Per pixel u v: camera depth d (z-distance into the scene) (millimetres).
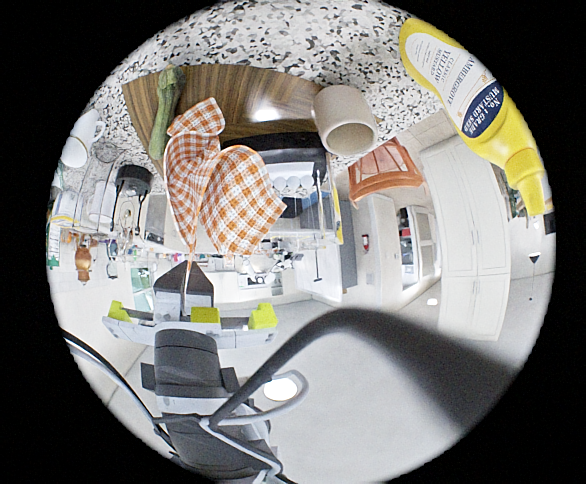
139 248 1306
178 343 65
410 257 3851
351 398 850
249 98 132
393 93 114
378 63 74
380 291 2468
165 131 115
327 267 2338
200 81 82
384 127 186
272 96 135
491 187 576
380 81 100
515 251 1212
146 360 897
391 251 2694
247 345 119
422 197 2787
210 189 187
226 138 200
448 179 1011
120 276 1018
